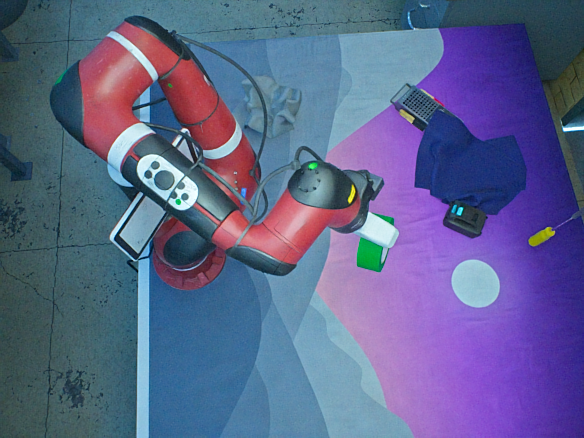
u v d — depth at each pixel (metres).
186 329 1.395
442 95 1.668
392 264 1.472
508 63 1.717
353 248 1.485
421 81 1.684
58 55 2.532
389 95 1.662
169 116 1.615
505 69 1.708
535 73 1.706
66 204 2.271
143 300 1.421
